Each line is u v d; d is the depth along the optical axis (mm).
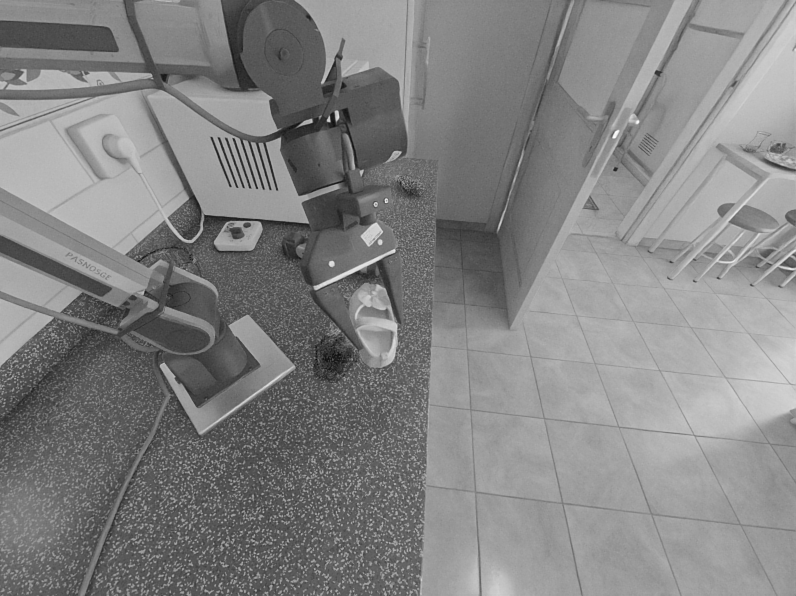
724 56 2257
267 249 686
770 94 1525
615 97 915
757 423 1353
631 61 853
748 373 1532
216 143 614
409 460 394
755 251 1969
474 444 1271
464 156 1949
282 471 381
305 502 359
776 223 1693
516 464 1221
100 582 305
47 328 461
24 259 253
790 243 2036
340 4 842
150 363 481
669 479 1192
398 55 913
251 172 652
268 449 398
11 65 178
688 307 1843
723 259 2184
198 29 190
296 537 336
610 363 1557
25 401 432
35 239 249
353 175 241
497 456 1241
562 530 1074
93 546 325
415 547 333
